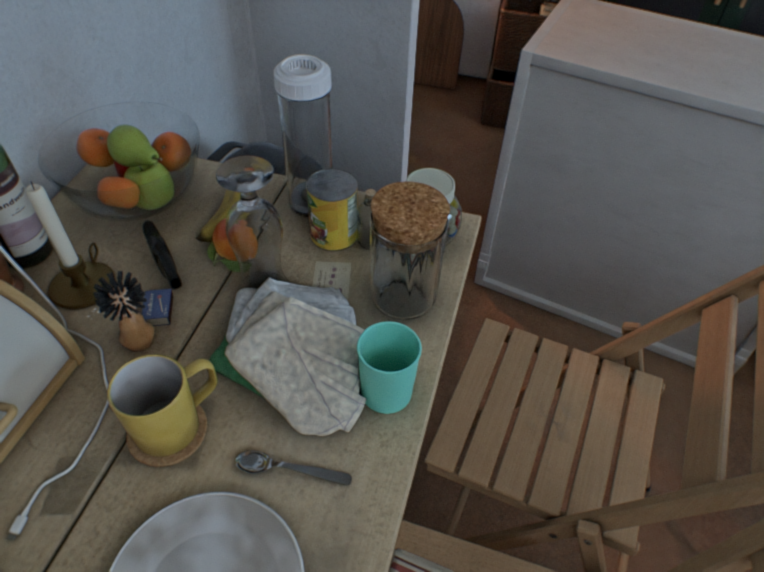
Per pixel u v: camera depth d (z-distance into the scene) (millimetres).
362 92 1461
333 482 707
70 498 687
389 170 1555
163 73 1293
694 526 1427
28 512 676
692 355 1722
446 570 919
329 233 931
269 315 741
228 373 780
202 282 908
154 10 1216
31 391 738
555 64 1340
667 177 1409
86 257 937
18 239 876
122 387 694
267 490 699
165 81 1306
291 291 855
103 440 735
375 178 1613
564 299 1813
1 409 689
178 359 818
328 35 1432
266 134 1861
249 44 1642
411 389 756
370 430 753
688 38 1409
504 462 1039
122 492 693
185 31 1337
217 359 784
